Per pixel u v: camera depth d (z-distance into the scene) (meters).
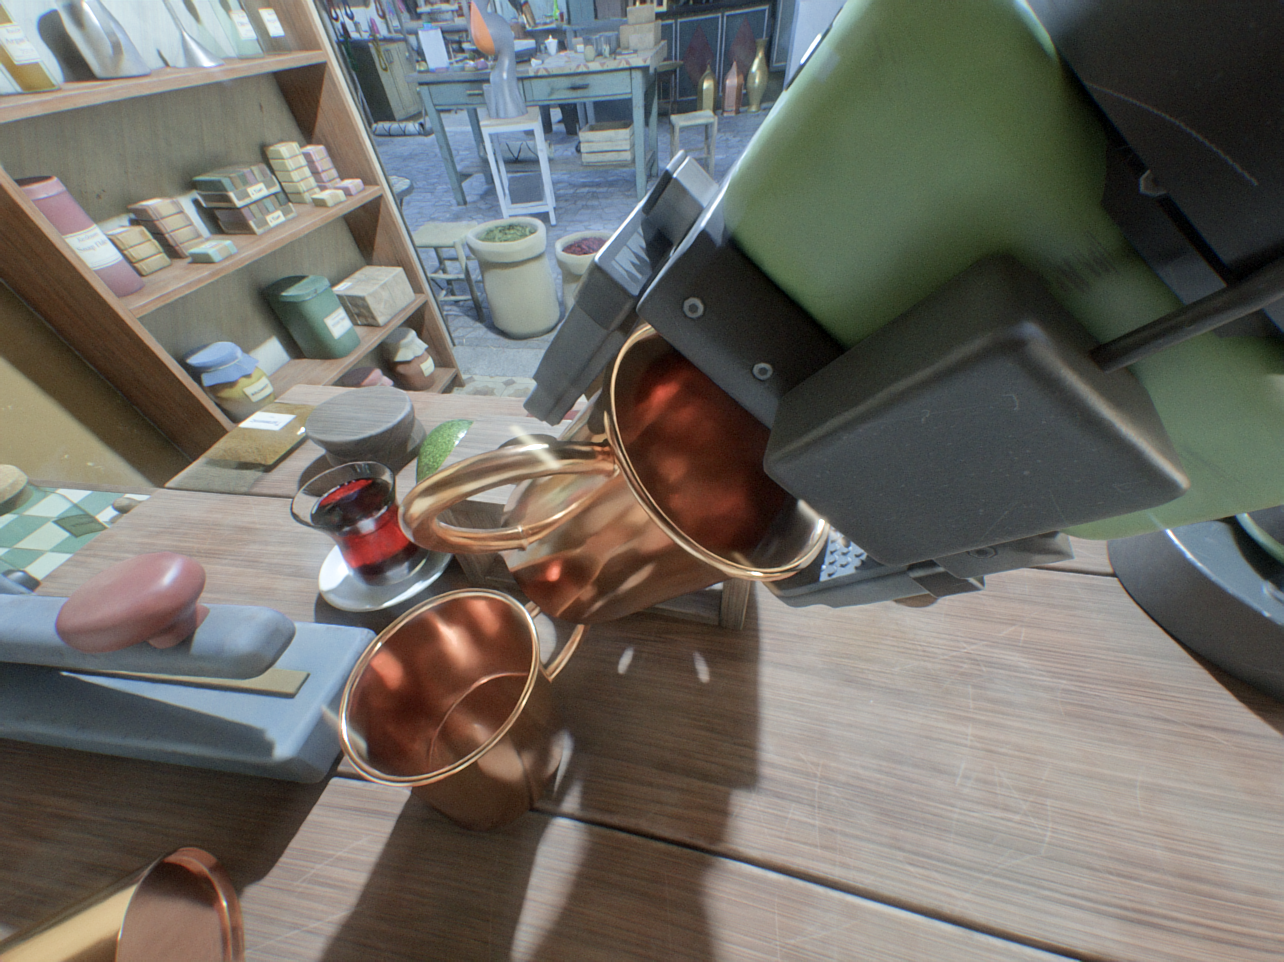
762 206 0.071
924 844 0.253
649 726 0.296
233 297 1.420
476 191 4.563
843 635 0.327
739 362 0.090
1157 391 0.072
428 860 0.265
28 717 0.295
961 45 0.056
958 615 0.333
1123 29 0.053
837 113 0.062
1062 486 0.063
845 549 0.141
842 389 0.073
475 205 4.257
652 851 0.257
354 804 0.286
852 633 0.328
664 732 0.293
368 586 0.384
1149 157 0.054
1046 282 0.067
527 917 0.246
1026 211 0.063
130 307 1.045
